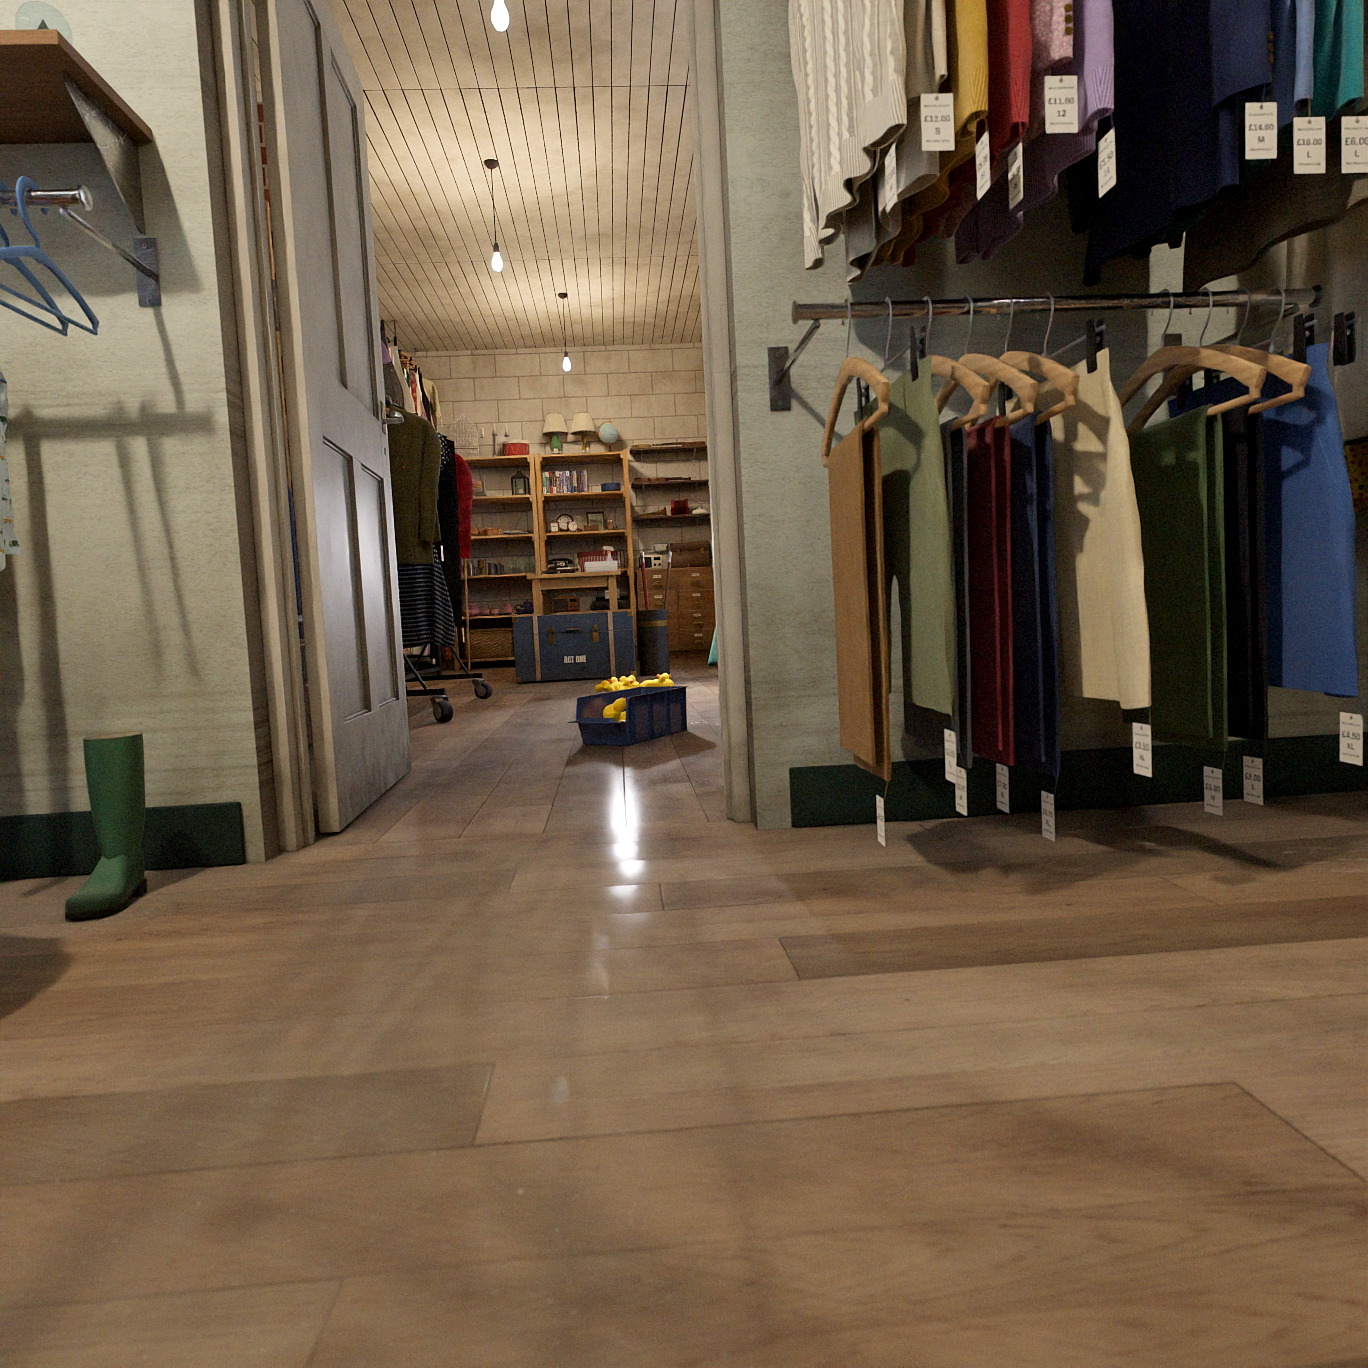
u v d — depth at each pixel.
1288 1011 0.974
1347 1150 0.730
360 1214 0.714
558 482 9.592
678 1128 0.812
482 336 9.292
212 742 1.823
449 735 3.852
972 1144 0.766
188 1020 1.094
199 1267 0.663
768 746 1.896
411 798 2.457
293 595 1.950
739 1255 0.646
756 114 1.812
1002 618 1.457
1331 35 1.284
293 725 1.942
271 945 1.344
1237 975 1.070
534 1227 0.689
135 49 1.731
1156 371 1.550
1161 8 1.450
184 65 1.738
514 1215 0.704
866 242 1.570
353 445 2.392
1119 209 1.576
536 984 1.149
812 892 1.465
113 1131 0.854
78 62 1.500
